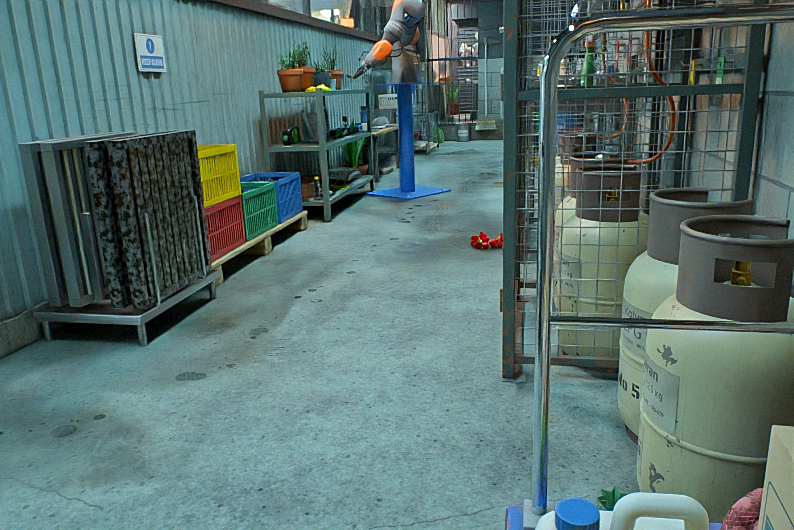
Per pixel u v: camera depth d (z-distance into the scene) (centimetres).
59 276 229.2
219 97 371.5
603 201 179.3
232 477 145.8
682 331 108.9
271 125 445.8
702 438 108.0
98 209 215.9
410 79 490.8
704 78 211.3
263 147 433.3
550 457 148.6
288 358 209.7
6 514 135.6
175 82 325.6
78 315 224.4
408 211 447.4
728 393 103.7
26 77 228.1
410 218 423.5
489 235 367.4
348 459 151.1
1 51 217.1
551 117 88.1
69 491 142.8
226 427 167.8
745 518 84.4
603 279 180.4
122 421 173.0
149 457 155.2
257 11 413.1
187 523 130.6
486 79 951.9
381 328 232.5
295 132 432.3
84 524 131.5
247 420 171.0
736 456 105.8
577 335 189.4
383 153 768.1
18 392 192.7
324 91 406.6
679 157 229.4
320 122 404.2
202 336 231.7
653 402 116.2
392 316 244.2
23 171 217.8
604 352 186.2
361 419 169.2
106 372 204.4
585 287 183.9
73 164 225.4
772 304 102.5
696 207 131.6
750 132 157.3
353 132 508.6
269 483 143.0
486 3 927.5
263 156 433.6
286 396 183.6
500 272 295.0
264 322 243.3
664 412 113.2
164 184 233.6
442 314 244.1
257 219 337.5
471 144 921.8
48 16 238.2
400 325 234.6
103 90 270.7
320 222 422.5
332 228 402.8
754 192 161.6
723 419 105.2
